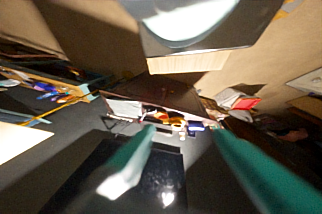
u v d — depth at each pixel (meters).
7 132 0.336
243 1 0.114
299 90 1.147
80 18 0.862
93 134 0.848
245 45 0.153
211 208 0.661
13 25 1.021
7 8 0.888
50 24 0.950
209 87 1.343
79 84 0.935
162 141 1.014
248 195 0.813
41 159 0.607
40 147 0.657
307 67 0.910
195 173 0.833
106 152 0.699
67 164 0.625
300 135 1.305
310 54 0.817
